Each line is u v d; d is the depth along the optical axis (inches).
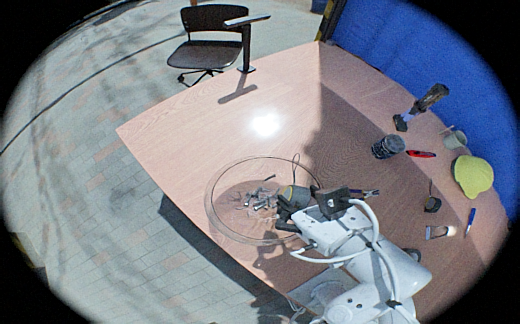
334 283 24.71
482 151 29.92
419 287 6.58
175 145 30.58
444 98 30.42
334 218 12.44
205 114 32.30
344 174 30.41
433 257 26.66
